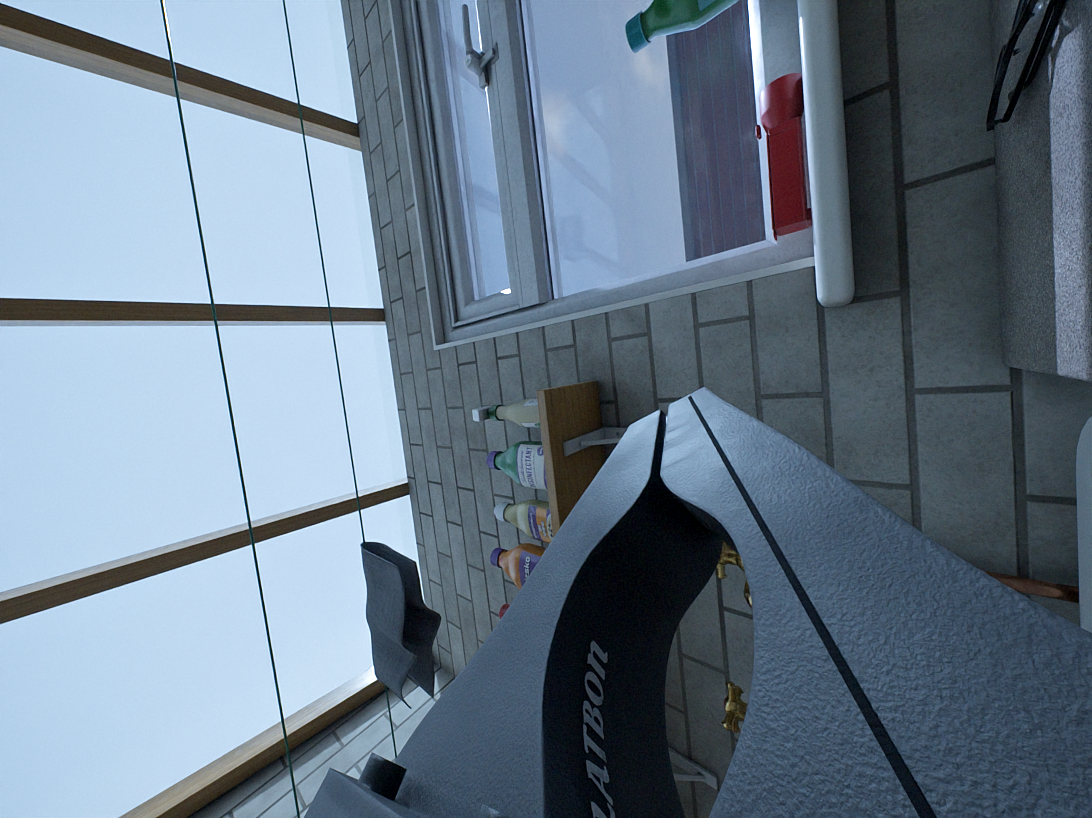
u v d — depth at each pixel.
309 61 1.102
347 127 1.102
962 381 0.383
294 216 1.065
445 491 1.051
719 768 0.610
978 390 0.376
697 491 0.050
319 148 1.113
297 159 1.074
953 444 0.392
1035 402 0.354
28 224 0.755
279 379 1.029
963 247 0.371
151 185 0.874
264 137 1.023
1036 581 0.355
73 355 0.789
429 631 0.654
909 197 0.392
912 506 0.419
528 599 0.061
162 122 0.890
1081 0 0.218
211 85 0.899
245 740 0.957
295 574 1.040
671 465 0.059
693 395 0.070
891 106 0.392
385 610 0.639
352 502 1.080
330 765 0.920
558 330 0.718
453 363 0.953
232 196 0.973
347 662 1.121
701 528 0.064
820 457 0.470
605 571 0.058
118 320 0.787
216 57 0.960
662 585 0.062
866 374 0.431
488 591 0.974
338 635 1.107
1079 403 0.338
